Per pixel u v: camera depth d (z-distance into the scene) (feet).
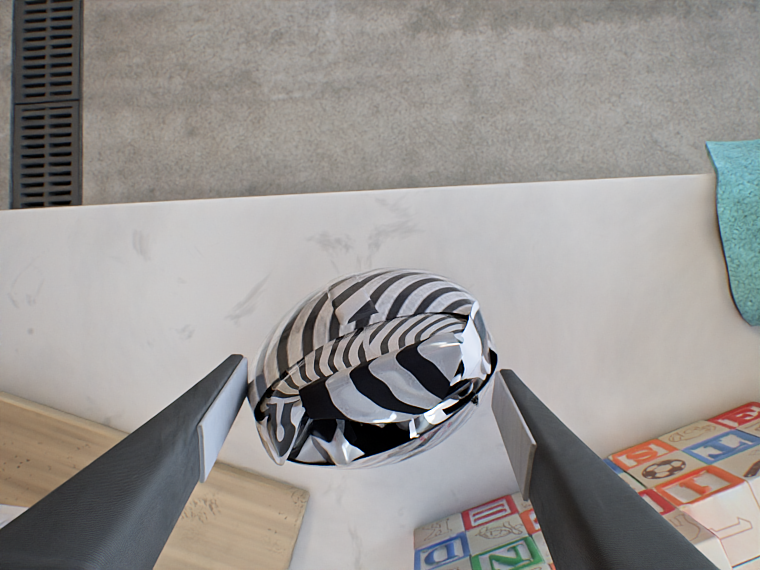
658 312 1.067
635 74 3.515
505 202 1.102
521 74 3.567
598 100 3.521
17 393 1.149
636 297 1.072
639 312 1.070
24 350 1.154
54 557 0.244
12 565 0.238
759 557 0.749
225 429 0.429
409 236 1.111
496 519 0.970
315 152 3.632
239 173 3.660
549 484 0.338
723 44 3.487
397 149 3.594
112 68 3.772
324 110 3.646
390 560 1.073
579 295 1.080
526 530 0.884
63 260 1.160
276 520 1.052
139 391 1.130
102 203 3.715
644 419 1.056
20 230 1.171
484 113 3.568
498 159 3.543
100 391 1.136
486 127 3.562
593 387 1.067
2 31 3.850
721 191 1.054
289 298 1.120
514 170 3.531
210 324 1.129
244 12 3.729
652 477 0.888
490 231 1.100
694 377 1.055
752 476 0.762
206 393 0.412
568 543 0.300
